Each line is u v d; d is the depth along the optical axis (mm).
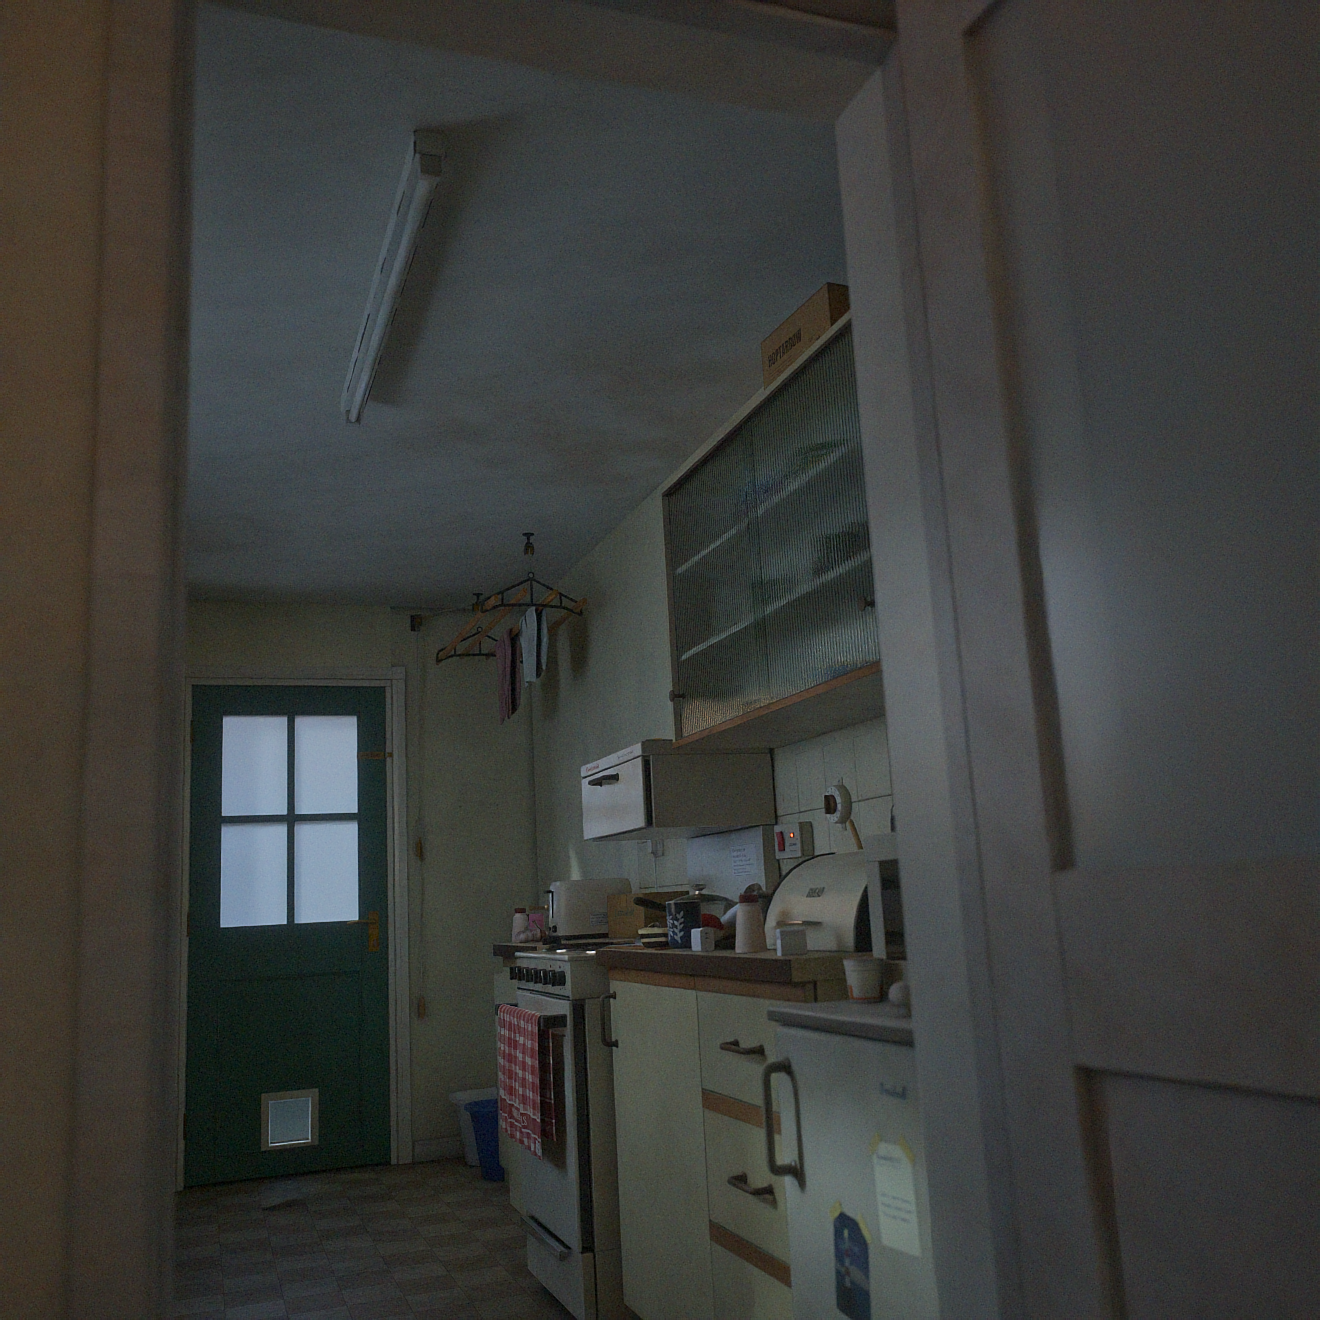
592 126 2275
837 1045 1788
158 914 985
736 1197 2327
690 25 1456
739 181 2475
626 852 4518
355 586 5324
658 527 4254
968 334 1285
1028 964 1175
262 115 2193
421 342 3094
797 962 2074
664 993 2700
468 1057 5426
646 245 2696
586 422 3662
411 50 2049
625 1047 2938
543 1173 3233
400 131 2259
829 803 2978
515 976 3488
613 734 4681
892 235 1517
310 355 3132
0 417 1015
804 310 2667
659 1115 2717
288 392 3343
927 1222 1562
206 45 2012
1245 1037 948
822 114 1641
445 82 2133
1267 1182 943
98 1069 937
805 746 3198
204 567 4921
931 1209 1404
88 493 1027
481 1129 4818
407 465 3931
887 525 1517
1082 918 1112
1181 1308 1015
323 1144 5166
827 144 2369
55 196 1065
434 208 2511
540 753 5676
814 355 2526
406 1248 3895
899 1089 1629
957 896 1366
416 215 2389
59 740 984
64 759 983
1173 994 1014
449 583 5358
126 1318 914
